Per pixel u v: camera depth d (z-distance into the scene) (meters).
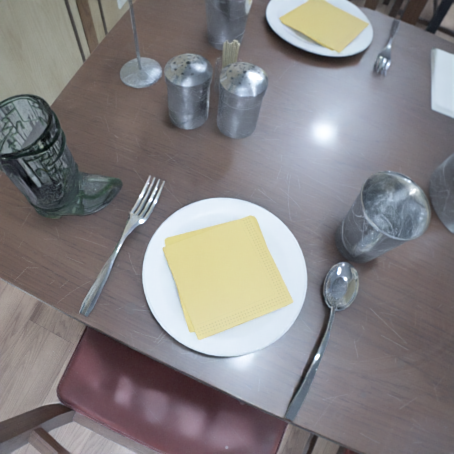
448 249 0.389
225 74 0.395
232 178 0.446
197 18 0.556
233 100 0.400
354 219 0.340
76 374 0.668
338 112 0.468
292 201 0.429
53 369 1.124
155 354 0.384
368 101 0.471
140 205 0.443
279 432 0.604
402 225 0.350
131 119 0.492
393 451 0.324
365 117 0.462
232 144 0.463
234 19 0.463
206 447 0.603
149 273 0.398
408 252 0.393
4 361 1.146
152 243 0.409
